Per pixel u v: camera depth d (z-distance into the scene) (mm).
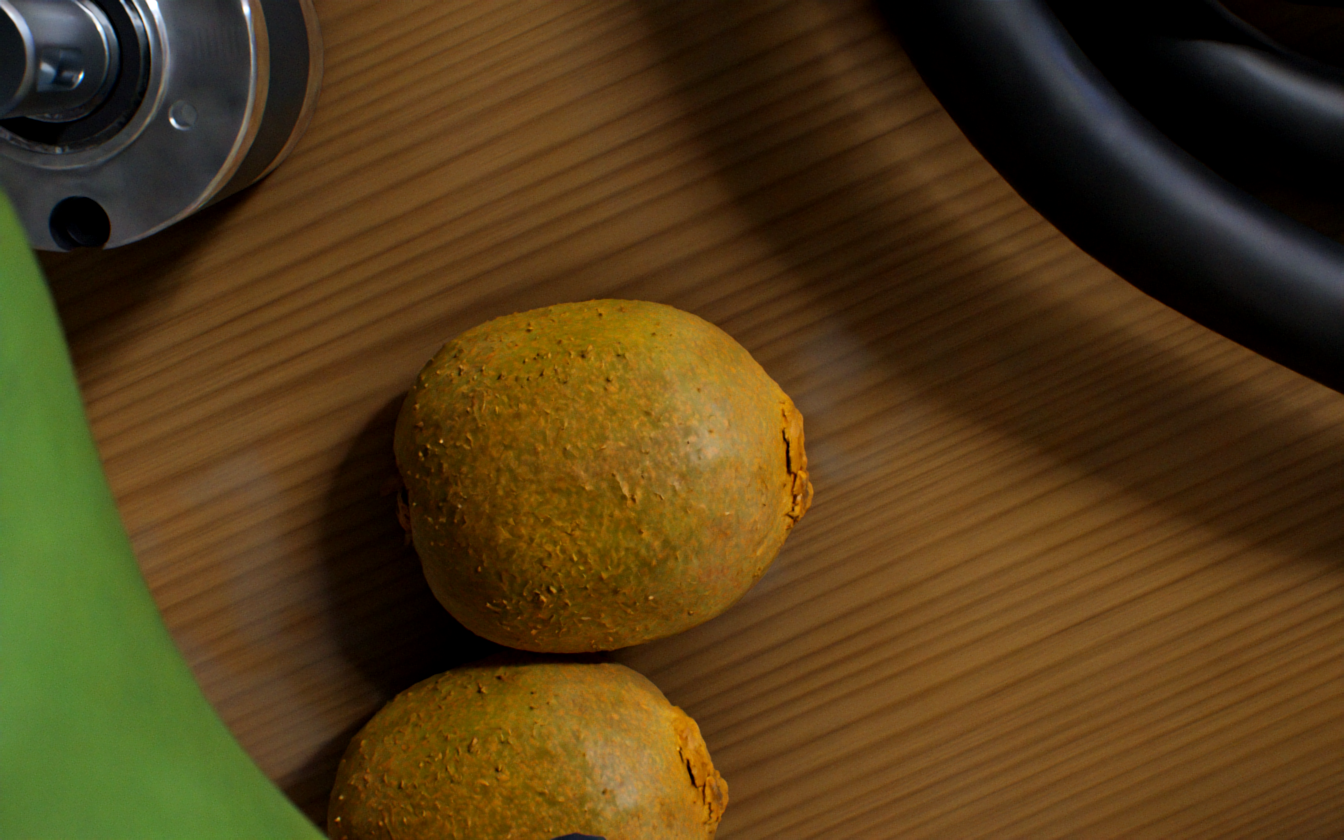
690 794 222
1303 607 262
